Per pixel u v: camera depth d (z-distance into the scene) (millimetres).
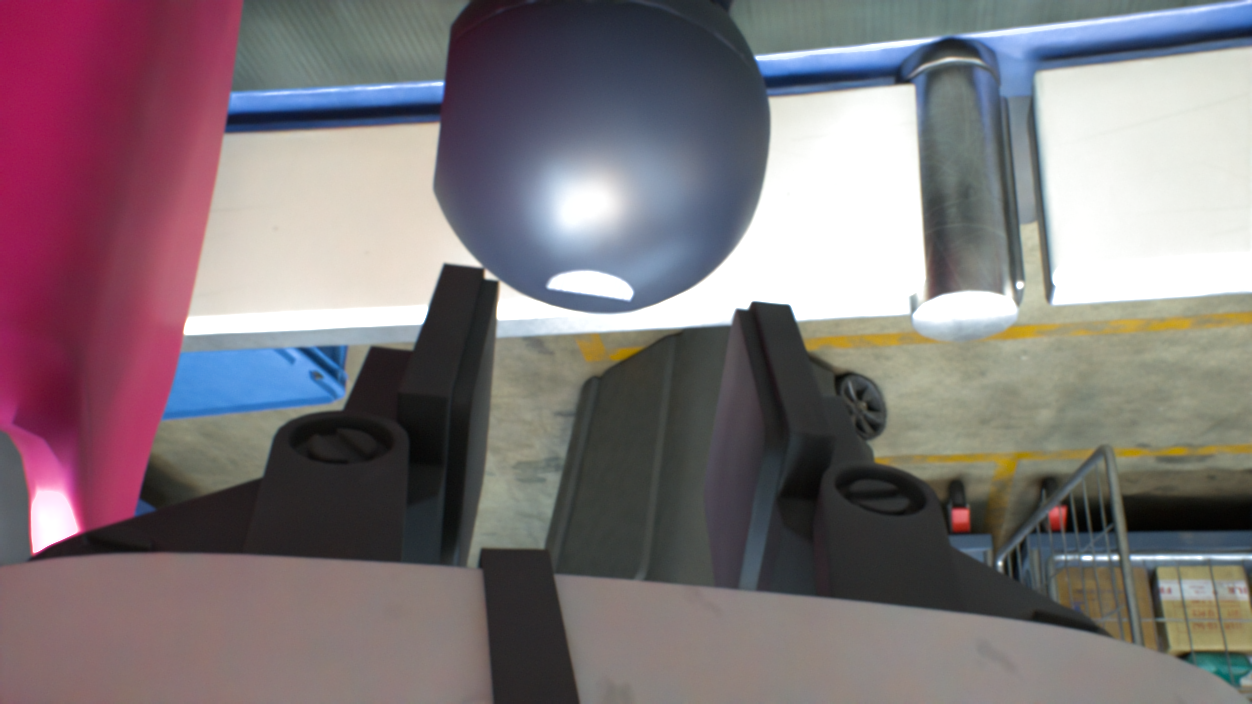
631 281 346
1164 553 2809
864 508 121
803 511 128
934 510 121
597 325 471
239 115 521
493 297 150
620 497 2226
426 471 124
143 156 129
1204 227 428
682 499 2078
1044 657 90
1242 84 449
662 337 2365
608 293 350
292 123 524
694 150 329
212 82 175
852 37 464
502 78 324
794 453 128
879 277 438
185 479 3078
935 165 450
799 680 81
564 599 87
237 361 1786
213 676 74
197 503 114
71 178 116
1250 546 2816
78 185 117
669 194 329
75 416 114
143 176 132
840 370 2481
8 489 353
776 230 453
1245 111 445
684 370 2241
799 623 88
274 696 72
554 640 79
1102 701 86
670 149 325
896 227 446
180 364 1799
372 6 456
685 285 362
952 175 445
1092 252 430
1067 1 448
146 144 130
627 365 2420
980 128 454
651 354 2363
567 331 476
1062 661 90
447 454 127
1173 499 3092
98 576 83
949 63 468
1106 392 2554
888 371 2482
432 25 463
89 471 134
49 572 84
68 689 72
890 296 448
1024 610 117
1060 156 448
